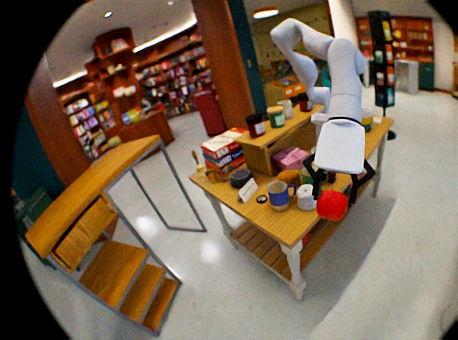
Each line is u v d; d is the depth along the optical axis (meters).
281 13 6.193
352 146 0.366
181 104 6.434
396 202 1.529
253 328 1.014
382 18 1.602
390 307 0.881
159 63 5.592
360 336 0.809
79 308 1.172
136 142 1.276
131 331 1.034
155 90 6.072
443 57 3.272
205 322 1.088
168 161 1.367
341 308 0.990
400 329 0.744
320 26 5.568
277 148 1.075
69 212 0.672
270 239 1.309
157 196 2.515
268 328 0.998
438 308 0.721
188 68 5.606
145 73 5.676
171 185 2.670
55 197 1.518
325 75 1.187
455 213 1.189
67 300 1.234
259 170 1.025
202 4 2.066
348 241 1.374
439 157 1.821
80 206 0.707
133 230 1.015
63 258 0.572
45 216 0.716
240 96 2.781
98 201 0.808
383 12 1.530
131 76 3.439
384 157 2.102
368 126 1.136
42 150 1.251
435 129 2.349
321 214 0.385
